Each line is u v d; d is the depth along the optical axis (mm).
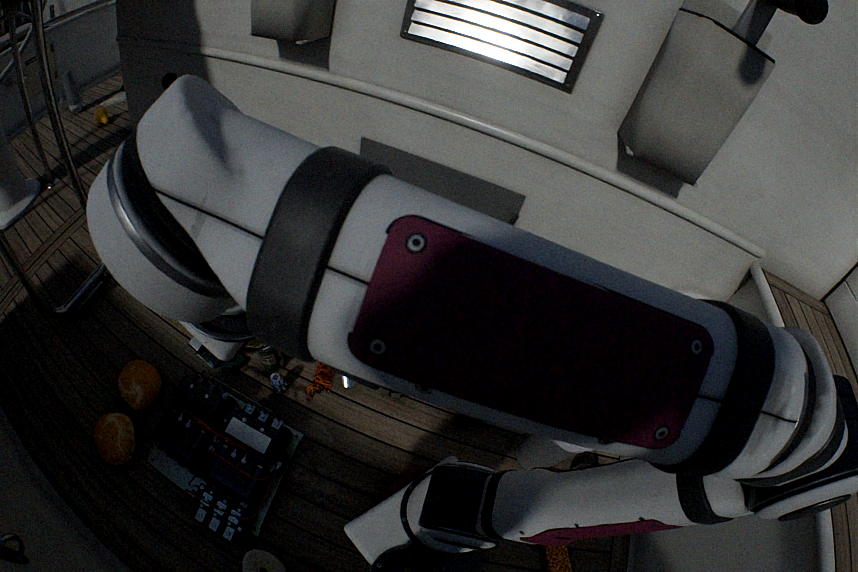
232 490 395
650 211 556
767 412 77
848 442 95
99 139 783
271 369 574
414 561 311
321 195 66
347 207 68
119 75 1105
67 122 760
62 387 330
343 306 68
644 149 425
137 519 281
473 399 71
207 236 63
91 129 796
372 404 617
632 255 620
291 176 67
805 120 387
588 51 418
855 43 285
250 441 429
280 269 64
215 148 61
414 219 71
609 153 511
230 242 64
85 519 211
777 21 318
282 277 64
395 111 536
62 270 467
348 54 483
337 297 68
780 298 504
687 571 383
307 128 586
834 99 349
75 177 375
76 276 484
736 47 302
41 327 359
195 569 281
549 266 76
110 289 520
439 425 629
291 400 565
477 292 70
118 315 498
